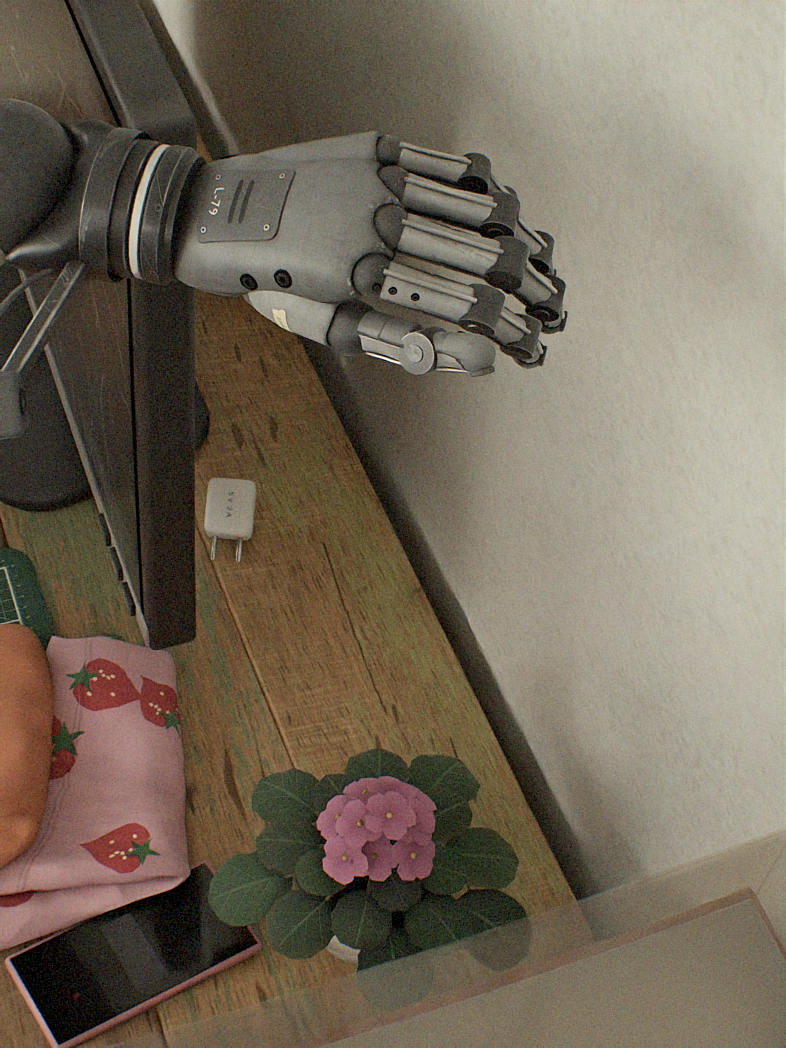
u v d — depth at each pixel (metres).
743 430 0.774
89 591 1.189
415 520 1.274
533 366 0.674
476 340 0.627
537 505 1.036
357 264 0.634
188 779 1.094
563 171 0.893
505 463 1.072
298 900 0.947
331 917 0.937
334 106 1.234
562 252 0.918
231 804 1.084
